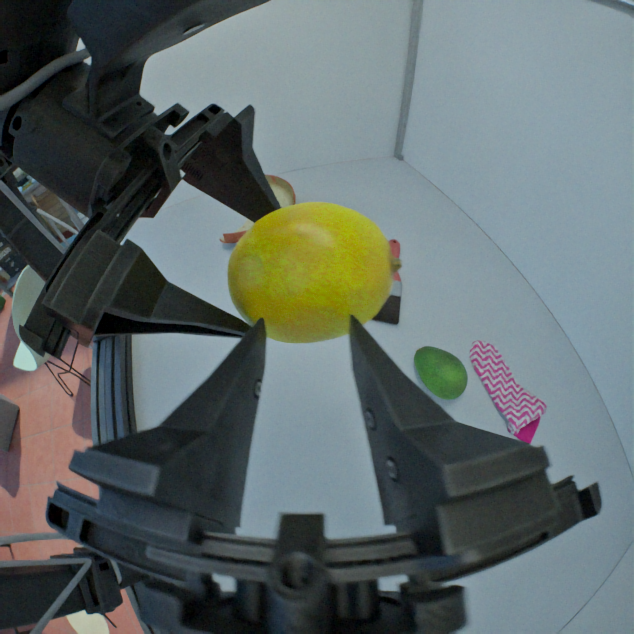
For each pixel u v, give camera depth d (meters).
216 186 0.148
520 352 0.434
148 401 0.399
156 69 0.376
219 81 0.471
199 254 0.584
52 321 0.060
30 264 0.224
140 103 0.070
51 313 0.054
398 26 0.436
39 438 0.964
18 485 0.758
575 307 0.408
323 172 0.769
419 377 0.420
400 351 0.447
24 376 1.175
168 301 0.089
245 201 0.153
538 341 0.444
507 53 0.288
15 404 1.011
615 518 0.208
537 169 0.390
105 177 0.064
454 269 0.547
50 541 0.632
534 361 0.421
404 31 0.451
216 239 0.609
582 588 0.148
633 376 0.274
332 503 0.321
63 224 0.238
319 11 0.375
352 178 0.747
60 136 0.052
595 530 0.212
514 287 0.520
